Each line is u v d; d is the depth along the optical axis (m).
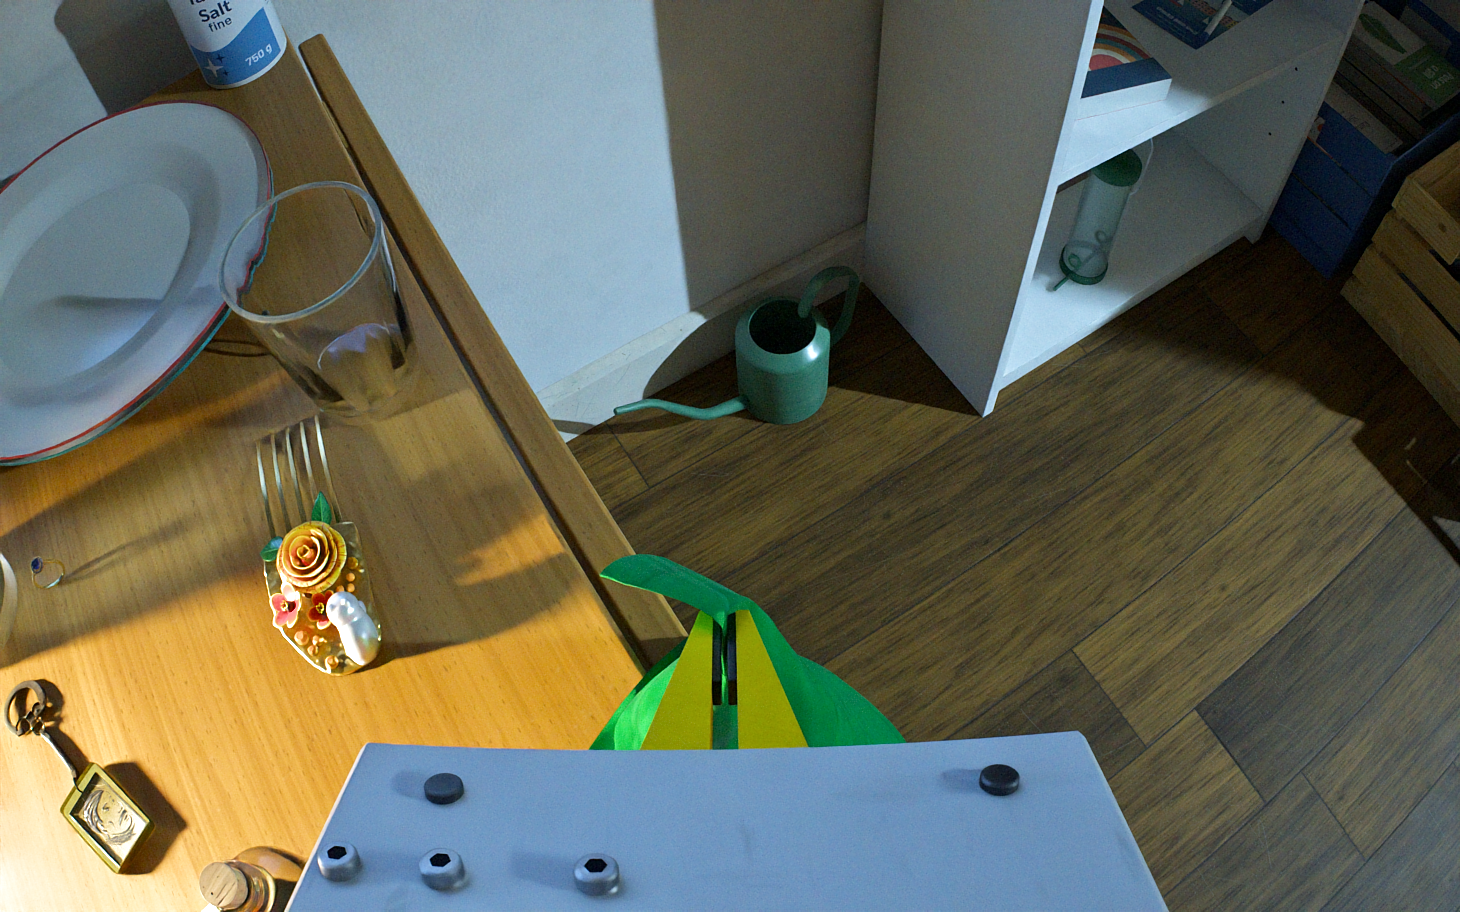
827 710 0.324
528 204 1.010
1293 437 1.299
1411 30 1.507
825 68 1.094
